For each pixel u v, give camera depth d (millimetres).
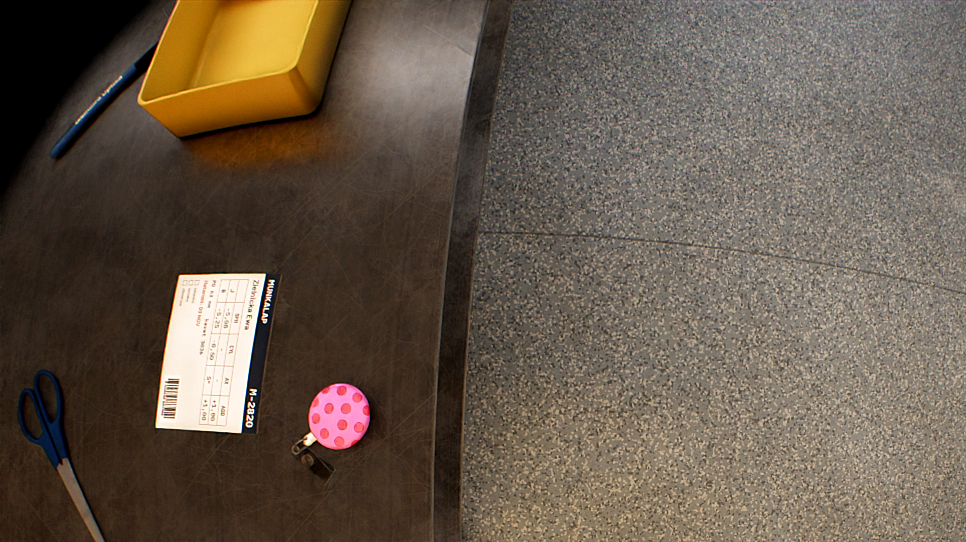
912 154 1347
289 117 330
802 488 1410
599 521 1333
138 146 304
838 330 1374
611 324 1278
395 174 359
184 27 255
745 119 1259
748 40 1225
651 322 1293
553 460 1296
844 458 1420
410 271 373
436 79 352
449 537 1083
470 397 1244
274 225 347
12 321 298
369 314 372
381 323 375
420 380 386
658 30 1183
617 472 1326
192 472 360
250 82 268
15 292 294
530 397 1268
